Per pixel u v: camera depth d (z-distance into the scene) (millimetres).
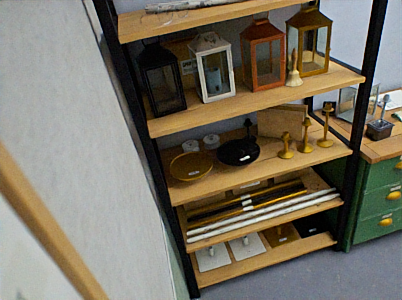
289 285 1898
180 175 1469
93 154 526
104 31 934
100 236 435
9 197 212
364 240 1935
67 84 486
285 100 1251
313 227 2079
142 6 1363
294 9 1546
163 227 1406
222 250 2042
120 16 1289
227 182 1472
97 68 826
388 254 1964
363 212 1759
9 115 270
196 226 1754
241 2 1109
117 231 542
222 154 1558
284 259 1932
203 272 1935
